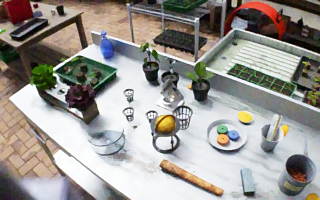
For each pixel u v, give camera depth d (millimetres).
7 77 3019
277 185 823
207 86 1174
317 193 769
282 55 1720
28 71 2138
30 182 123
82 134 1068
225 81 1189
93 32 1626
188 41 1962
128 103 1209
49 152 1637
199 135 1032
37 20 2289
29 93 1318
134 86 1308
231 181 856
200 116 1116
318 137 968
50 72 1226
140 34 3631
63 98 1132
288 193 775
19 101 1268
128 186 866
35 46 3080
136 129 1077
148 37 3540
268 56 1714
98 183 1541
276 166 885
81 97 1034
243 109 1133
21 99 1280
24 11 2377
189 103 1185
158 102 1190
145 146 1004
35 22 2290
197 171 900
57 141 1041
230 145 978
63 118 1150
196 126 1072
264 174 865
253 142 984
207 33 3549
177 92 1252
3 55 2720
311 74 1528
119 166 934
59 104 1185
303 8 3181
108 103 1216
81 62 1524
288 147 947
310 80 1479
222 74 1181
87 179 1565
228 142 990
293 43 3266
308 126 1021
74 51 3374
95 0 5078
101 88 1311
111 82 1346
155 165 931
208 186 820
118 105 1201
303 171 808
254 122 1067
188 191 839
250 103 1161
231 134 998
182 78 1338
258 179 851
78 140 1042
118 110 1174
